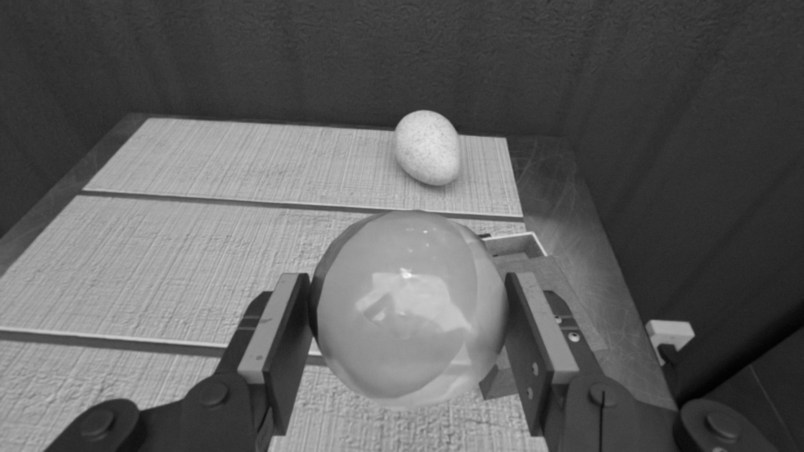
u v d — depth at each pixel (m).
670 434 0.073
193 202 0.352
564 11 0.361
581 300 0.295
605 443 0.066
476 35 0.380
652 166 0.475
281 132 0.433
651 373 0.257
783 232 0.538
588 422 0.070
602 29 0.370
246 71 0.419
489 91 0.420
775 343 0.739
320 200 0.359
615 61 0.390
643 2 0.352
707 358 0.791
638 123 0.436
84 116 0.468
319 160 0.400
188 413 0.072
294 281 0.108
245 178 0.377
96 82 0.436
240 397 0.075
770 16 0.353
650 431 0.073
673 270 0.607
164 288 0.289
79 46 0.408
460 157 0.351
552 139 0.443
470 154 0.416
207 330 0.267
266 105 0.446
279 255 0.314
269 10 0.374
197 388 0.077
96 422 0.069
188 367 0.248
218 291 0.288
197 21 0.385
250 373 0.082
